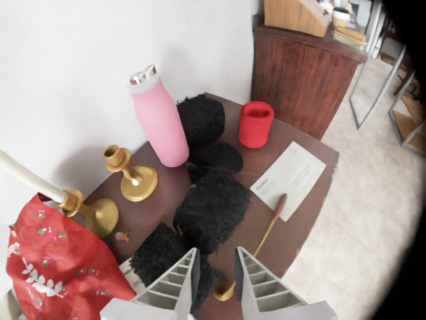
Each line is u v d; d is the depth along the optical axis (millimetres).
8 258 178
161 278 72
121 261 268
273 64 550
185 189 322
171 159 330
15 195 262
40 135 257
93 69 267
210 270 151
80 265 241
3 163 149
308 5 310
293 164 274
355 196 656
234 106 417
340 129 944
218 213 173
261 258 207
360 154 769
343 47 281
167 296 57
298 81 509
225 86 585
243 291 65
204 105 371
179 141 303
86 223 328
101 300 198
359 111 942
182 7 303
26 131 234
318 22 304
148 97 223
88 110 302
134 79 199
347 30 255
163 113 245
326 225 664
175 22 317
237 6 403
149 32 295
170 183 340
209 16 363
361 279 389
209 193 191
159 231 192
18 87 193
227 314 171
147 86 210
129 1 232
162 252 166
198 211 182
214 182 199
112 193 368
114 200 355
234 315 167
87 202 374
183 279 73
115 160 269
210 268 156
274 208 243
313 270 564
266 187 270
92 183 397
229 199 179
